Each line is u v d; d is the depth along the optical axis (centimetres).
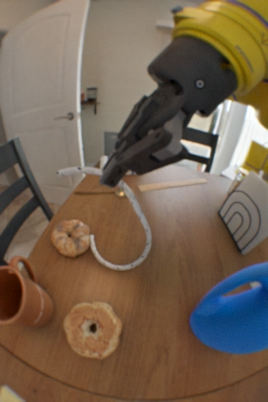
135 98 137.9
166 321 16.6
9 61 38.6
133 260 25.5
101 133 171.5
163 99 9.1
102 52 98.0
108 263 23.7
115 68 113.4
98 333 12.8
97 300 18.7
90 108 150.5
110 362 10.5
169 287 21.5
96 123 164.1
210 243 29.6
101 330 13.1
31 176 48.0
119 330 13.7
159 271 24.0
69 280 20.5
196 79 6.4
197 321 13.5
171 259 26.1
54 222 30.3
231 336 7.6
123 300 19.2
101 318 14.6
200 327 12.6
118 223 32.5
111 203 37.7
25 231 106.5
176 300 19.5
